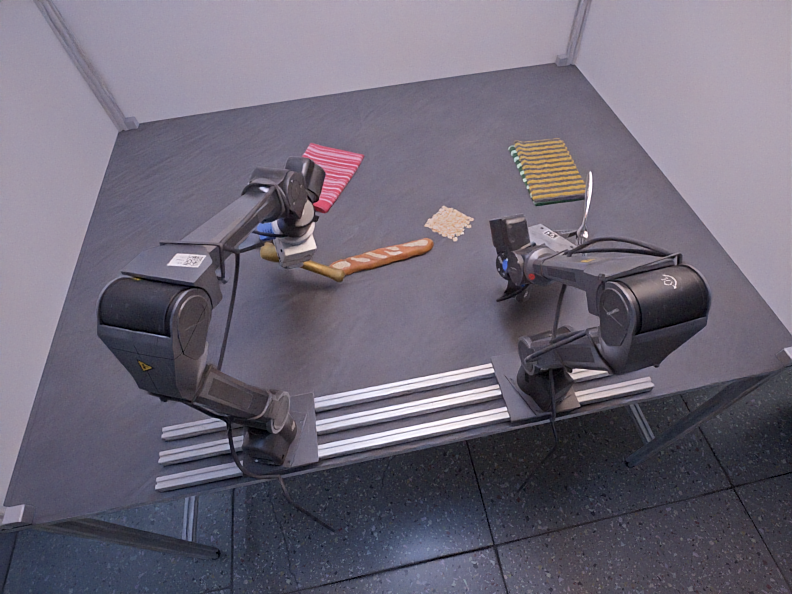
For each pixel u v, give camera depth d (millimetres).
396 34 1303
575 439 1590
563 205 1085
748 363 827
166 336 394
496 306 924
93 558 1430
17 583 1394
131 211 1137
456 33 1333
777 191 833
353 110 1356
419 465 1561
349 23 1253
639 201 1083
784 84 780
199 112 1378
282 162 1225
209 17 1172
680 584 1326
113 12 1119
